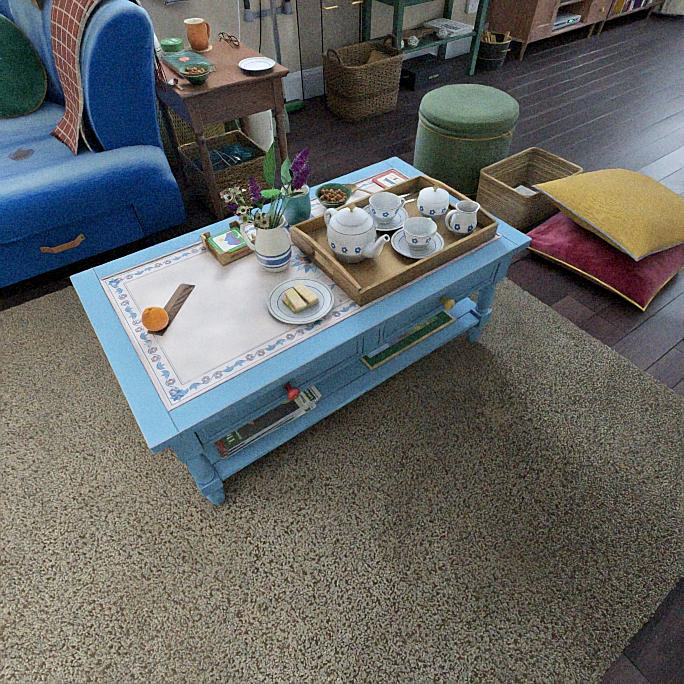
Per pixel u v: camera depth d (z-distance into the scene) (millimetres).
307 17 2642
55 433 1332
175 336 998
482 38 3327
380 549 1103
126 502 1193
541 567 1075
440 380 1451
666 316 1649
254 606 1031
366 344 1098
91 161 1578
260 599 1037
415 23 3192
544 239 1811
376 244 1065
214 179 1892
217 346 977
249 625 1004
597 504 1175
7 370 1486
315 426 1335
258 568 1083
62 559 1096
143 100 1572
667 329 1606
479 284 1261
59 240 1651
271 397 993
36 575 1075
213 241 1189
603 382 1435
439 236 1196
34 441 1309
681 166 2376
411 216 1291
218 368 937
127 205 1717
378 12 2975
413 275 1107
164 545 1120
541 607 1023
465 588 1052
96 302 1066
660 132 2641
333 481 1226
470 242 1172
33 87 1813
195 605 1030
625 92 3043
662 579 1060
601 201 1637
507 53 3599
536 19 3245
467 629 993
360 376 1294
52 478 1239
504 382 1441
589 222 1636
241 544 1120
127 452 1282
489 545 1115
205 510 1175
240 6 2476
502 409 1372
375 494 1197
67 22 1440
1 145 1662
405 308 1049
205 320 1030
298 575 1069
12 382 1457
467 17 3430
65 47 1477
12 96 1785
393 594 1042
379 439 1308
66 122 1684
